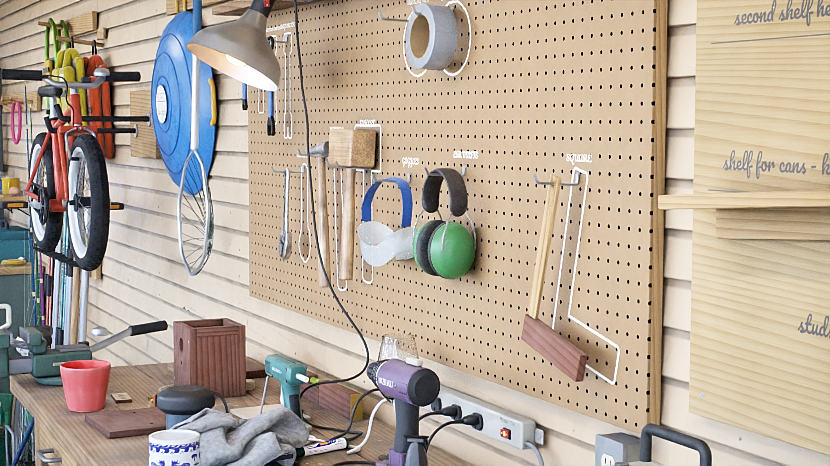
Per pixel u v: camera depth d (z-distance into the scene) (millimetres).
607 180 1927
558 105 2039
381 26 2608
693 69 1784
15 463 4516
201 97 3640
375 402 2774
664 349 1869
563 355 1948
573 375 1925
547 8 2057
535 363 2126
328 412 2796
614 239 1916
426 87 2441
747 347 1677
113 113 4758
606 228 1933
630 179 1876
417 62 2317
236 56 2653
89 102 4701
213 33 2677
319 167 2804
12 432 4712
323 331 3012
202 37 2683
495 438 2237
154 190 4302
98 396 2791
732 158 1691
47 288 5615
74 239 4031
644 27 1833
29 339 3030
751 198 1499
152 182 4300
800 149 1579
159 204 4234
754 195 1494
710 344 1743
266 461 2230
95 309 5136
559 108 2036
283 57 3102
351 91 2751
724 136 1704
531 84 2108
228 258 3629
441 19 2271
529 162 2122
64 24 5226
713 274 1733
